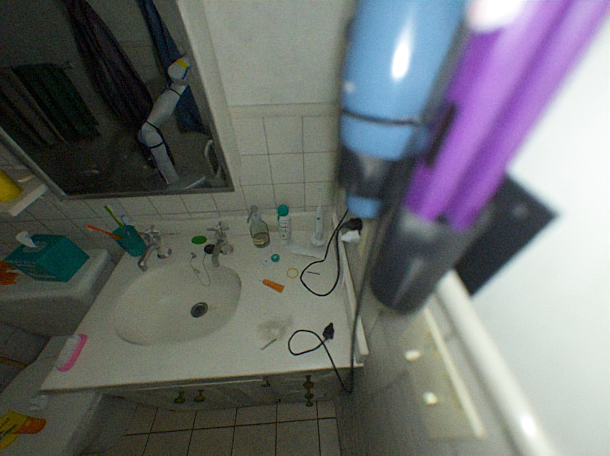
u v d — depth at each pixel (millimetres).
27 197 578
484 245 176
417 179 158
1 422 700
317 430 1111
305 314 672
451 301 214
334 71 545
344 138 221
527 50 92
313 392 913
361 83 178
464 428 208
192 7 395
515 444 155
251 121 615
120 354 603
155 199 779
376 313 460
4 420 705
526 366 152
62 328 987
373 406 518
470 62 106
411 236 164
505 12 87
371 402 533
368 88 176
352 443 805
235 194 786
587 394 120
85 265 850
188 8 379
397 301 219
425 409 276
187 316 826
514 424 155
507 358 166
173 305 850
